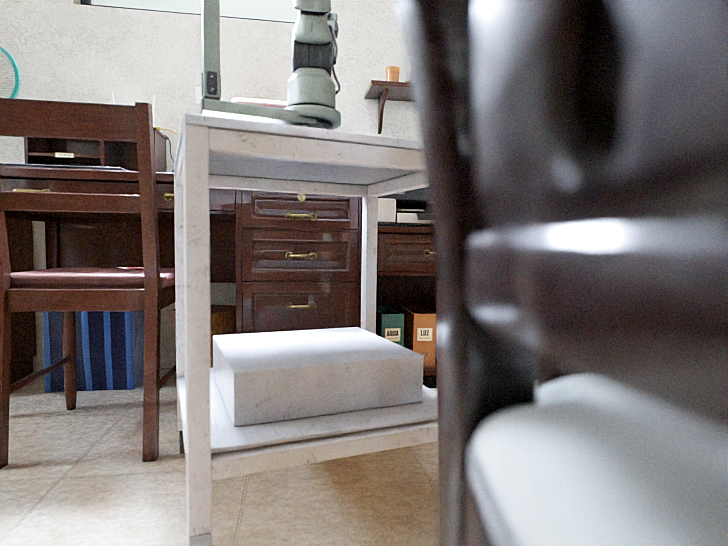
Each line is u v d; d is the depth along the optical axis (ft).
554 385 0.981
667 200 0.287
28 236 6.267
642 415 0.692
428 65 0.834
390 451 4.186
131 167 6.449
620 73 0.395
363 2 6.872
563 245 0.393
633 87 0.308
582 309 0.364
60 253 6.273
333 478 3.688
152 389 3.914
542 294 0.428
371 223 4.583
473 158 0.848
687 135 0.267
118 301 3.928
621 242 0.325
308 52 3.297
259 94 6.739
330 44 3.329
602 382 0.345
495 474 0.698
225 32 6.610
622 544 0.448
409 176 3.784
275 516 3.163
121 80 6.448
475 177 0.850
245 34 6.653
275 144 2.483
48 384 5.638
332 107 3.394
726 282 0.248
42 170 4.540
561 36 0.381
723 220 0.255
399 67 7.020
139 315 6.069
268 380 2.870
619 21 0.378
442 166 0.852
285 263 5.045
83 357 5.623
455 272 0.866
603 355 0.340
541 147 0.420
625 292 0.319
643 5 0.286
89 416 4.898
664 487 0.511
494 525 0.642
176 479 3.633
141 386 5.933
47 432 4.475
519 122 0.454
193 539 2.445
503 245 0.529
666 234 0.289
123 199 3.813
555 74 0.394
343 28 6.855
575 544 0.484
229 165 3.531
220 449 2.532
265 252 4.994
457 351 0.882
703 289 0.261
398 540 2.928
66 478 3.621
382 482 3.638
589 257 0.356
